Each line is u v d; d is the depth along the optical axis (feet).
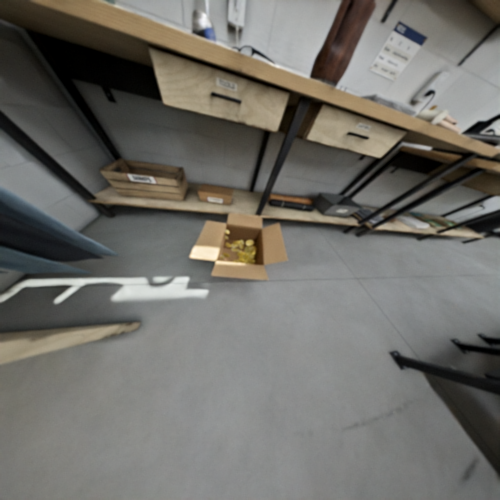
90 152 2.743
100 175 2.986
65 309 1.709
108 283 2.025
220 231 2.429
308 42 1.965
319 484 1.173
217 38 1.888
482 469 1.405
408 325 2.468
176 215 3.528
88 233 2.605
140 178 2.508
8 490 0.938
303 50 2.024
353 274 3.173
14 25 1.712
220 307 2.078
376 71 2.256
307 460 1.248
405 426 1.526
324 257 3.425
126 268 2.244
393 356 2.026
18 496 0.931
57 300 1.760
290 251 3.345
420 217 5.596
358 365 1.867
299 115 1.606
